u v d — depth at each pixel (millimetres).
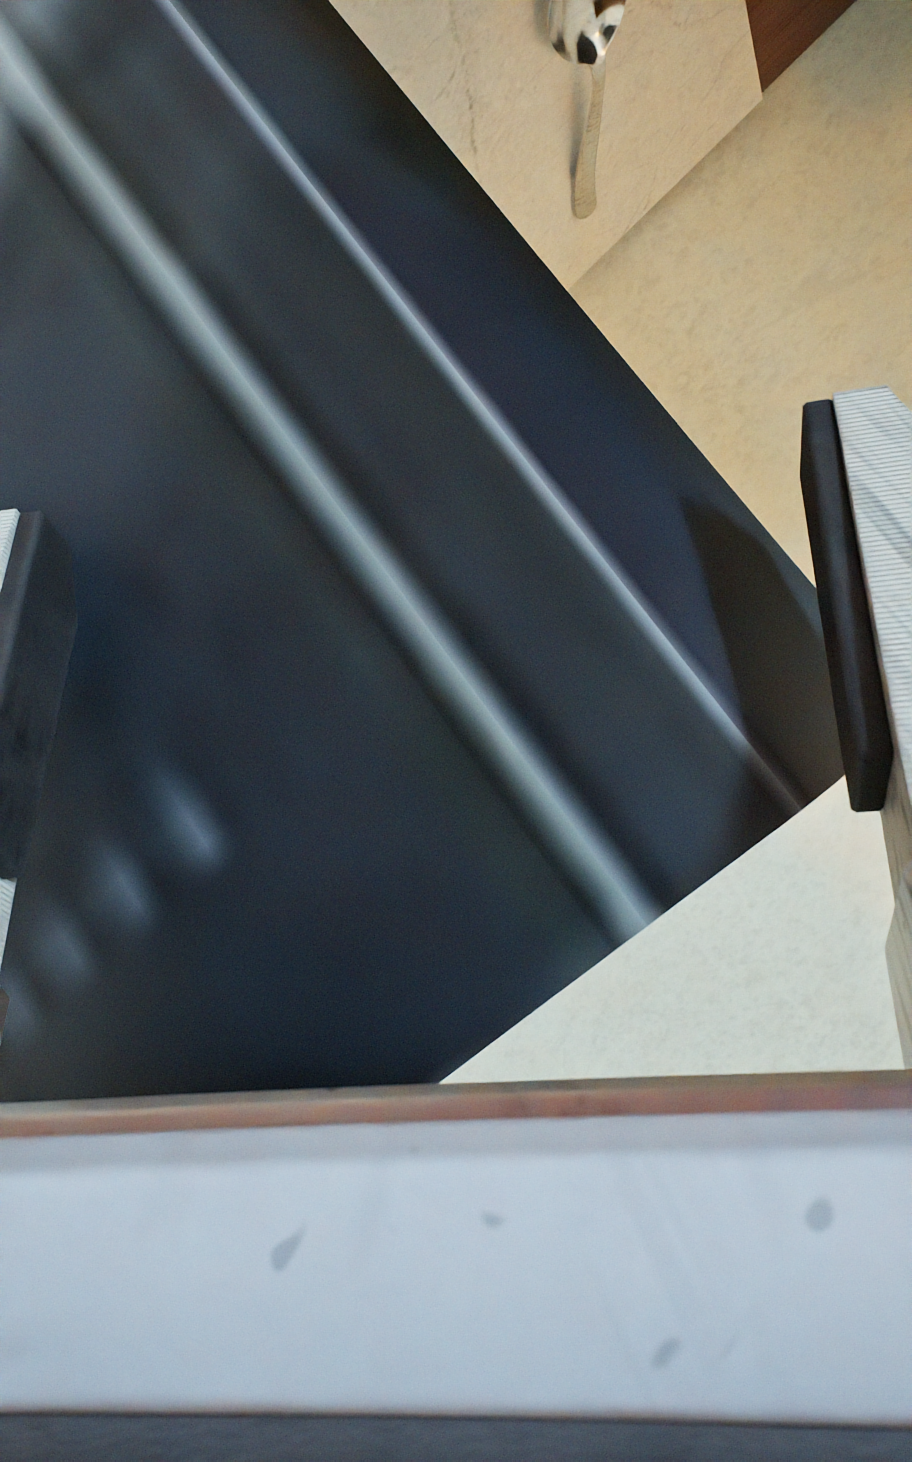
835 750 84
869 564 72
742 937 395
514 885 82
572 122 323
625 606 81
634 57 317
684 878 79
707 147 383
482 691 83
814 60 382
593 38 287
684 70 337
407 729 85
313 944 88
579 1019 414
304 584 88
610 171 356
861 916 383
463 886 84
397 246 91
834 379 382
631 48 313
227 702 90
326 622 87
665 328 399
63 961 98
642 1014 407
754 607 89
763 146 388
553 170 336
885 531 73
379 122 103
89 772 95
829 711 86
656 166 372
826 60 381
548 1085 58
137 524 93
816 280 383
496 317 93
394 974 86
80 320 95
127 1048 96
